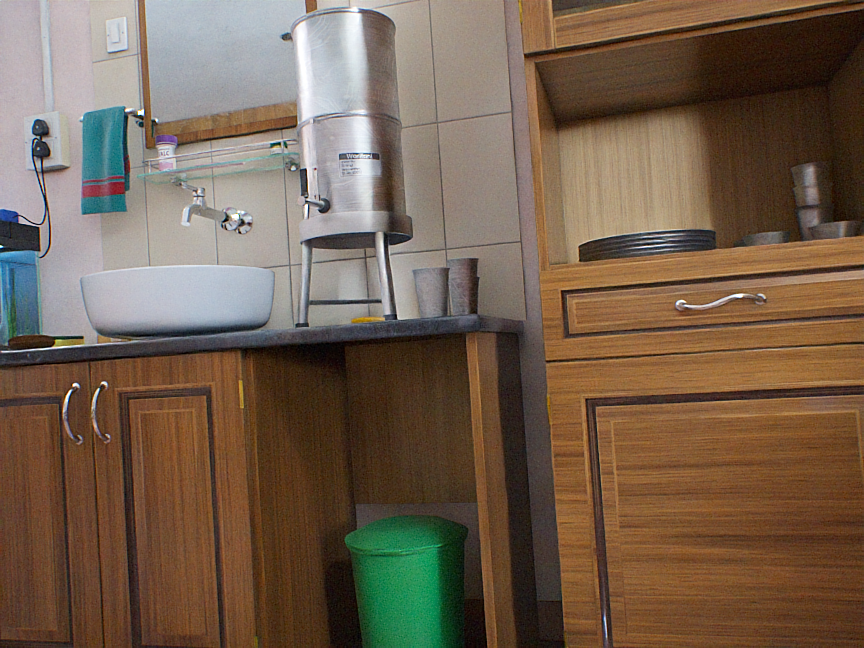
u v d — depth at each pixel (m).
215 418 1.395
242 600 1.377
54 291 2.095
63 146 2.066
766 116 1.607
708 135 1.637
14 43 2.143
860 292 1.185
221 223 1.870
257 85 1.913
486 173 1.775
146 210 2.014
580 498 1.292
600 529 1.289
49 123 2.053
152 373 1.433
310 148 1.576
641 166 1.672
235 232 1.944
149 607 1.430
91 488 1.465
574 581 1.292
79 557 1.470
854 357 1.185
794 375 1.207
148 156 2.014
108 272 1.476
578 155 1.708
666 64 1.396
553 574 1.728
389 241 1.747
